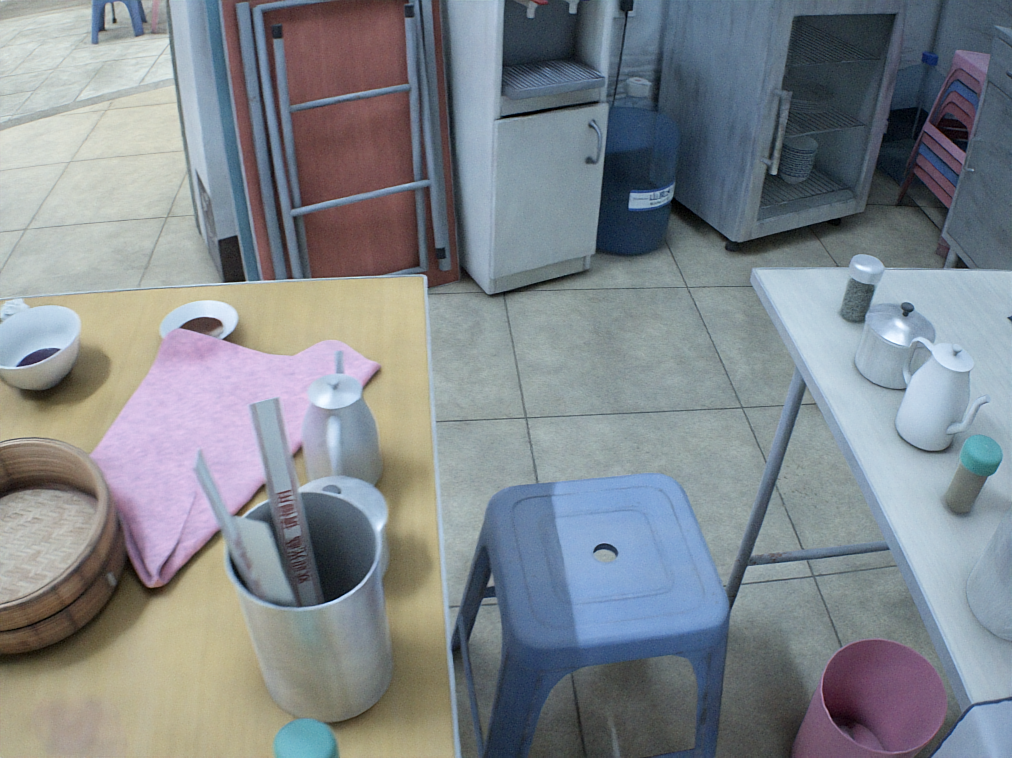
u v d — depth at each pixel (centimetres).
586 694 145.4
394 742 62.4
